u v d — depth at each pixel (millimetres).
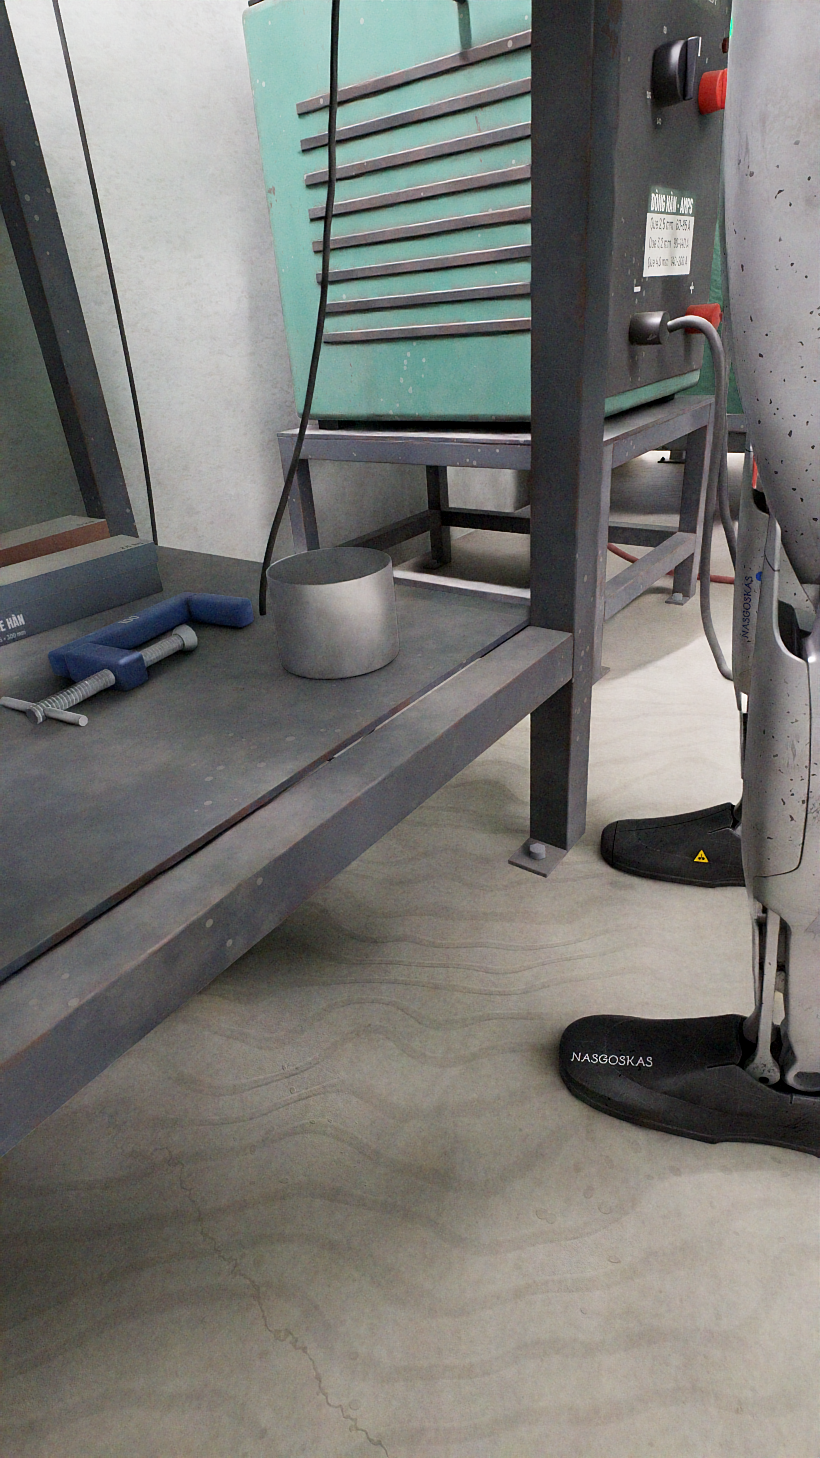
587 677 640
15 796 434
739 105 238
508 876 683
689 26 810
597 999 557
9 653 637
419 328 941
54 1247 434
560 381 517
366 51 838
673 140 844
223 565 820
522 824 750
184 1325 395
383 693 514
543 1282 399
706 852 644
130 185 937
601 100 445
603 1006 551
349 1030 550
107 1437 357
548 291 496
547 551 579
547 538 574
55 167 865
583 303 487
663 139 825
